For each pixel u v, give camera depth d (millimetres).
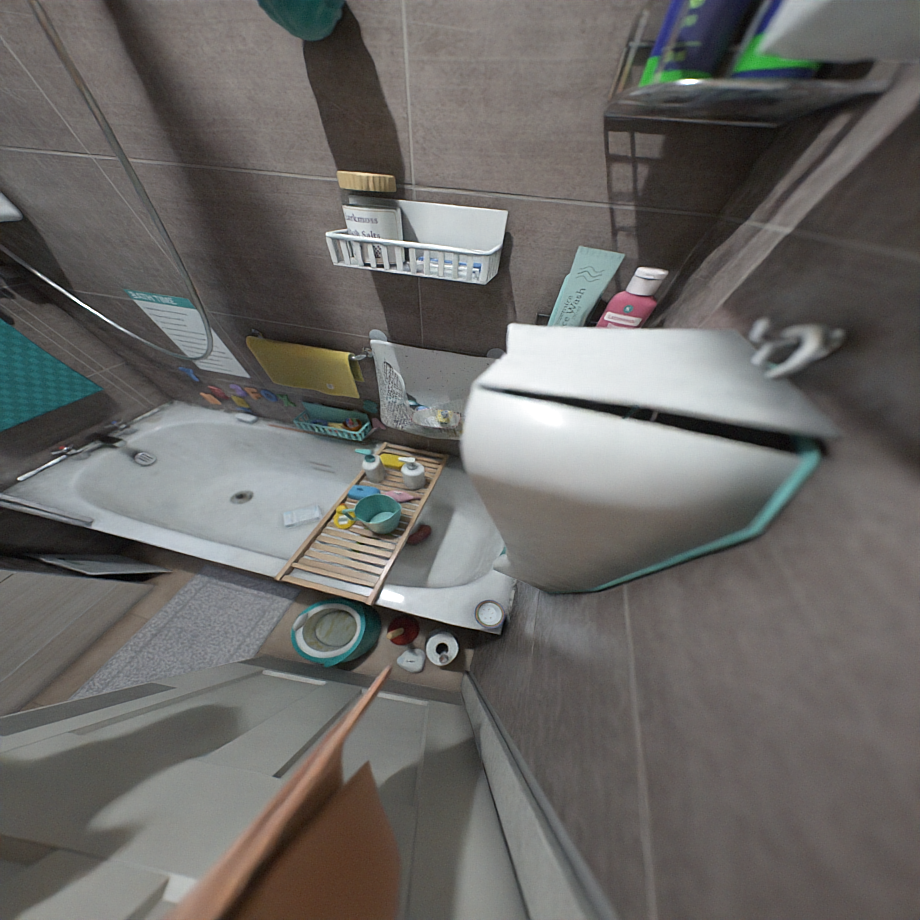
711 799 155
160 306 769
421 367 730
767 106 260
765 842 128
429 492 951
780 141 302
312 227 511
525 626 572
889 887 96
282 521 1269
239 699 631
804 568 150
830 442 158
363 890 192
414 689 923
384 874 210
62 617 913
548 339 251
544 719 365
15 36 388
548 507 232
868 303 164
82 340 943
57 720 422
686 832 161
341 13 305
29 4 303
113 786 319
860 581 128
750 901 127
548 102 334
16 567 814
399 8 304
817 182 233
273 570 766
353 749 506
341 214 483
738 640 170
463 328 618
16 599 801
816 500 155
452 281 537
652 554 237
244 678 763
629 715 231
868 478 137
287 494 1373
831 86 202
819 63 216
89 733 420
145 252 636
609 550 257
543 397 416
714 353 220
